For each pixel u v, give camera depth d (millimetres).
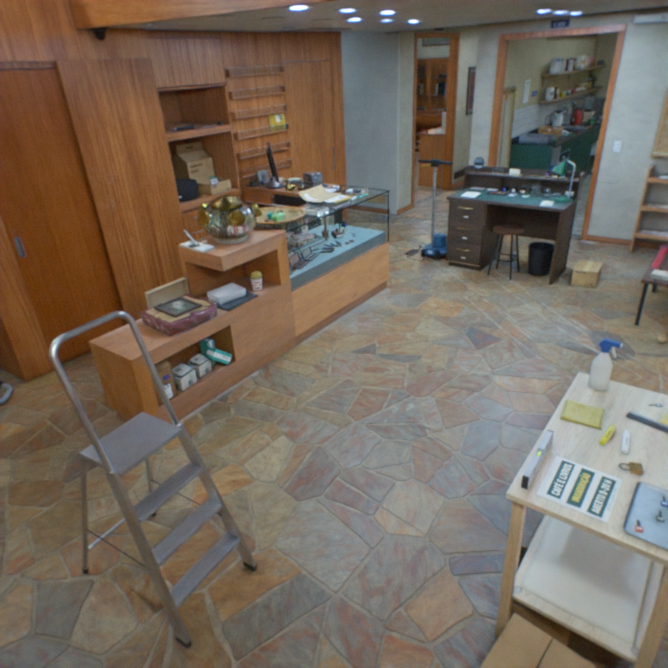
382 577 2431
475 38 8603
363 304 5118
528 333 4444
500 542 2575
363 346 4377
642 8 5321
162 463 3199
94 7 3587
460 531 2643
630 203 6051
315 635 2205
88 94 3957
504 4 3632
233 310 3703
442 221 7534
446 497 2847
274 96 5516
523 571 2134
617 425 2097
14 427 3596
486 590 2352
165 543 2172
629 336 4327
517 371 3932
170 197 4730
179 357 3823
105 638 2243
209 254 3553
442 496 2857
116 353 3200
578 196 5244
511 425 3370
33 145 3778
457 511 2758
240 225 3581
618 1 4104
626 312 4708
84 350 4462
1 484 3107
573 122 9020
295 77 5697
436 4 3305
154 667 2125
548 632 2081
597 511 1715
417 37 7204
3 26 3452
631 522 1671
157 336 3378
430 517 2729
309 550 2581
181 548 2630
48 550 2665
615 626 1924
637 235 5923
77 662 2162
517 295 5140
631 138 5800
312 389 3835
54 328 4210
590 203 6282
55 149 3901
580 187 5218
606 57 9902
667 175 5744
